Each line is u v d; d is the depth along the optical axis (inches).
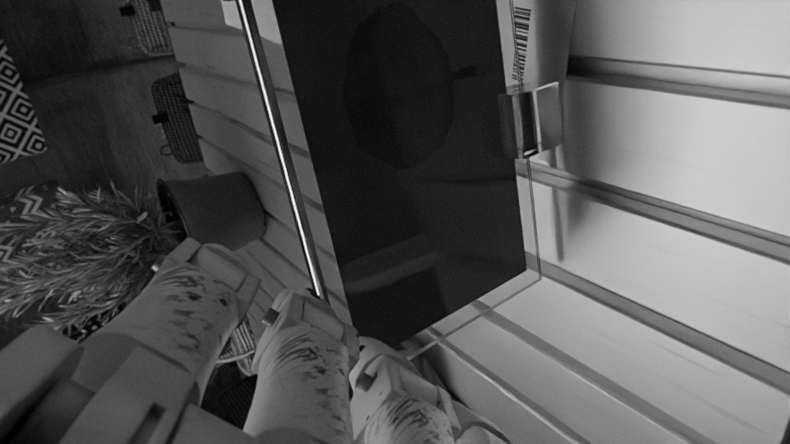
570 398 12.03
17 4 60.20
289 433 2.18
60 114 63.29
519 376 13.35
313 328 3.29
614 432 11.24
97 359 2.03
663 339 9.39
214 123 27.57
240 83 23.11
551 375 12.30
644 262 9.16
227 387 91.99
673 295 8.91
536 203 10.78
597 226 9.72
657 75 8.30
